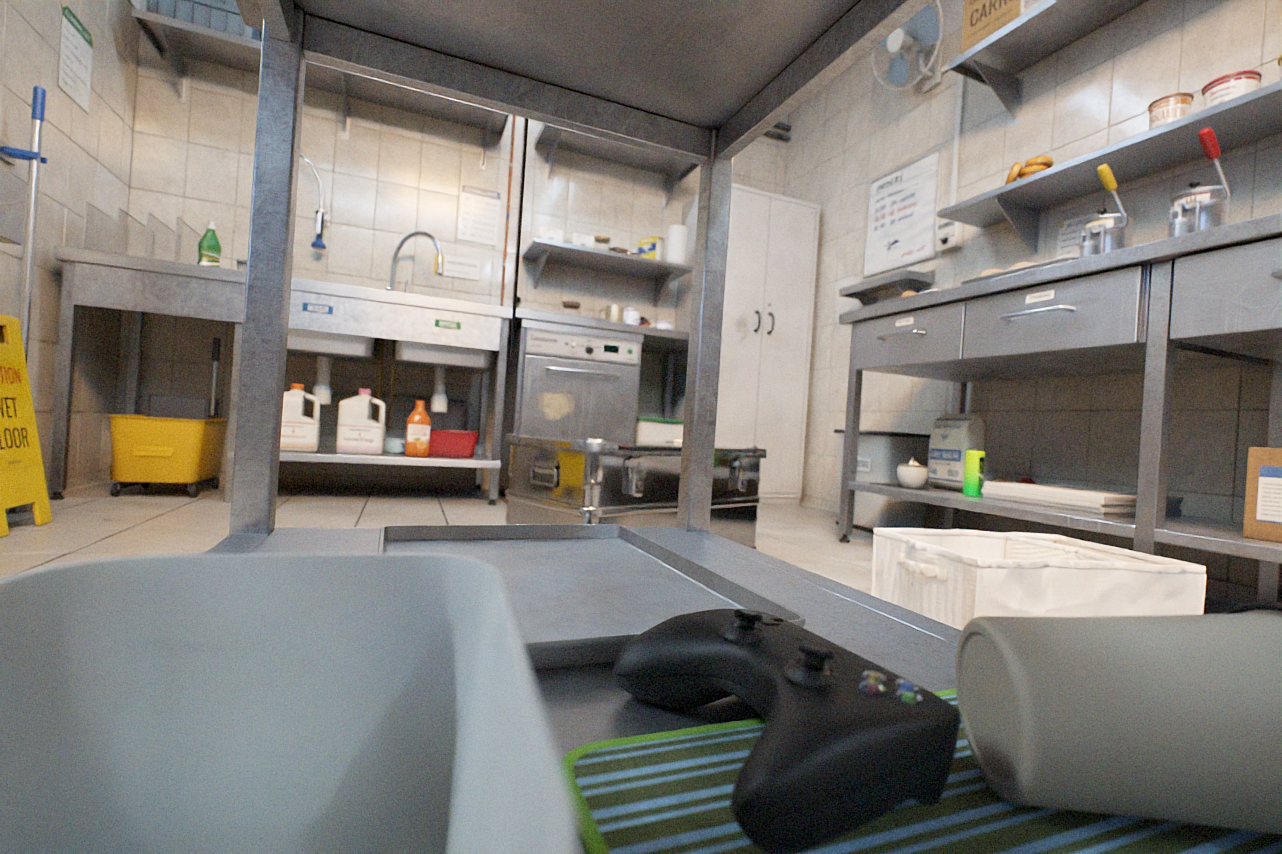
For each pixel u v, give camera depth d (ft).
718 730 0.953
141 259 6.981
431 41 2.402
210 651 0.625
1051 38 7.228
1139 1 6.556
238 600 0.636
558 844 0.233
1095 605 3.557
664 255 11.854
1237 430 5.623
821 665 0.841
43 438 6.952
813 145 12.014
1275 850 0.744
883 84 9.480
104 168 7.892
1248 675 0.711
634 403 9.428
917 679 1.246
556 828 0.242
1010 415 7.740
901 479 6.860
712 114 2.811
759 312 10.853
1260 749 0.678
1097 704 0.719
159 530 5.616
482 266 10.519
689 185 12.027
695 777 0.819
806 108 12.312
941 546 4.536
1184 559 5.934
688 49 2.345
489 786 0.418
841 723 0.706
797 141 12.543
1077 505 5.183
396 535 2.227
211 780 0.616
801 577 2.101
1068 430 7.050
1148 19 6.530
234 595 0.636
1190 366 5.500
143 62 8.632
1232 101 5.112
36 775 0.525
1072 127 7.225
